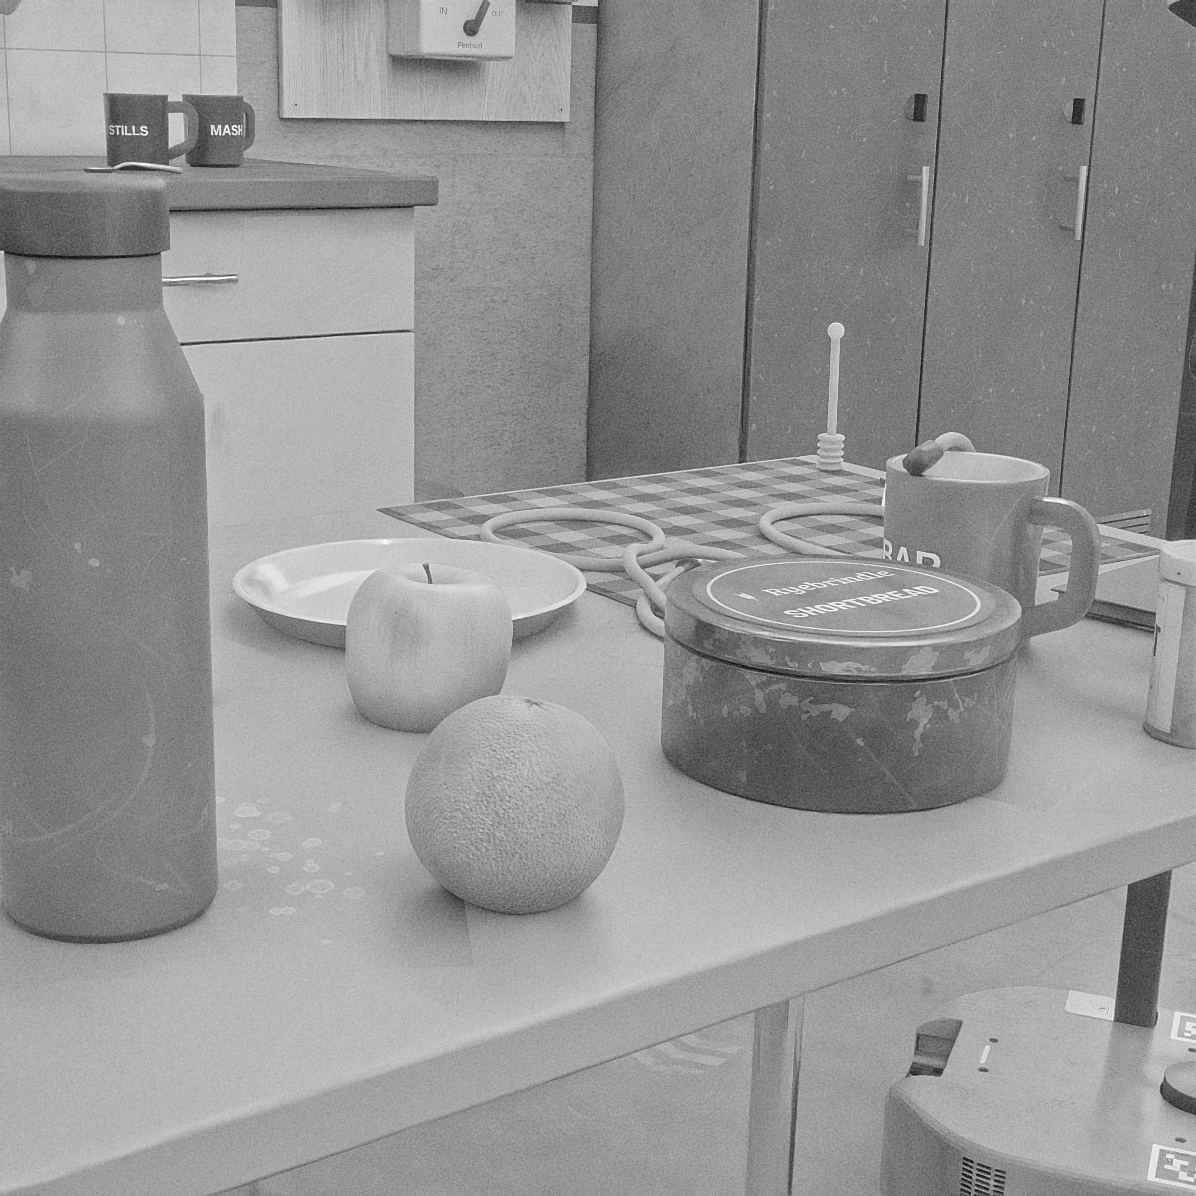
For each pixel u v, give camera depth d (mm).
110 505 583
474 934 637
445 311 3245
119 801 608
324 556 1083
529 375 3379
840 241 3142
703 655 766
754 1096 1536
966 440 998
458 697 826
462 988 598
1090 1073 1726
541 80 3231
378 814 739
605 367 3406
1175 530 1697
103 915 617
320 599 1029
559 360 3410
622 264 3324
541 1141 1889
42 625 592
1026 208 3389
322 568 1077
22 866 619
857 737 742
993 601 799
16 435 578
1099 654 979
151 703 606
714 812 750
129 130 2404
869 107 3113
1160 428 3761
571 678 916
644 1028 609
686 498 1324
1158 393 3732
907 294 3261
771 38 2959
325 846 707
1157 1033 1804
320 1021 575
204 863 639
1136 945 1801
